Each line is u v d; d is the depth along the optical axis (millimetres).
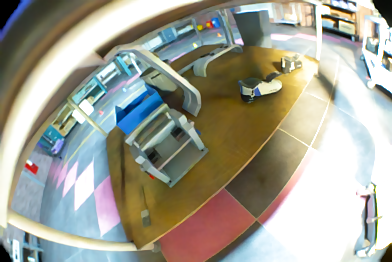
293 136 648
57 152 2452
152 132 436
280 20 2170
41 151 2473
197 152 593
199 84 1017
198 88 981
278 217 446
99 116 2318
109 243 316
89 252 568
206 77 1056
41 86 66
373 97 400
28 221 90
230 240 465
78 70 304
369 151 316
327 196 378
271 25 2584
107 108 2368
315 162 503
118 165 782
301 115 698
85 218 810
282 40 1584
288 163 575
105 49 359
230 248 439
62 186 1366
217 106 768
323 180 432
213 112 748
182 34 5805
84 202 944
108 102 2661
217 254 438
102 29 81
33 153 2046
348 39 1051
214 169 533
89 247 235
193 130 505
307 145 577
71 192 1148
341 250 174
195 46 2734
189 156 596
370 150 313
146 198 557
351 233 189
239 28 1248
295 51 1226
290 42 1456
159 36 5204
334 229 265
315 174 471
